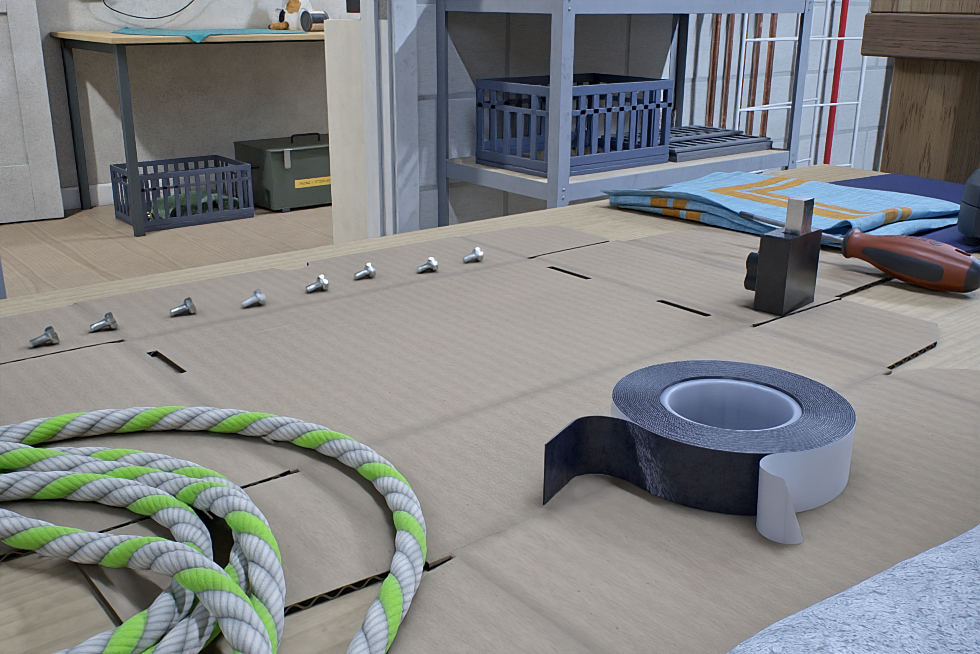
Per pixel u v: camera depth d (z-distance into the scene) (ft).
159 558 0.795
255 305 1.605
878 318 1.568
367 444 1.112
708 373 1.141
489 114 7.930
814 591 0.841
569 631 0.786
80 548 0.856
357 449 1.037
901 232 2.053
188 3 14.693
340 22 8.805
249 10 15.316
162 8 14.471
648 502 0.987
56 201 13.572
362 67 7.921
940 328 1.554
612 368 1.348
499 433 1.141
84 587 0.854
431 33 7.803
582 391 1.265
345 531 0.929
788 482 0.955
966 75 2.981
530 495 0.999
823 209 2.247
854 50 11.603
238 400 1.227
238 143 14.560
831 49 11.301
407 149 7.879
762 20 10.030
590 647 0.767
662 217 2.328
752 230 2.157
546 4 6.805
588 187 7.278
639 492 1.007
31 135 13.182
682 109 9.760
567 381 1.301
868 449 1.109
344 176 9.275
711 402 1.134
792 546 0.910
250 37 12.885
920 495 1.006
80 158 14.060
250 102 15.709
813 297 1.646
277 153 13.907
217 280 1.743
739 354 1.403
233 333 1.470
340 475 1.038
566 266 1.859
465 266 1.849
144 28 14.381
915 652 0.604
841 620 0.640
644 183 7.659
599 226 2.230
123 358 1.366
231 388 1.264
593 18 8.860
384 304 1.616
